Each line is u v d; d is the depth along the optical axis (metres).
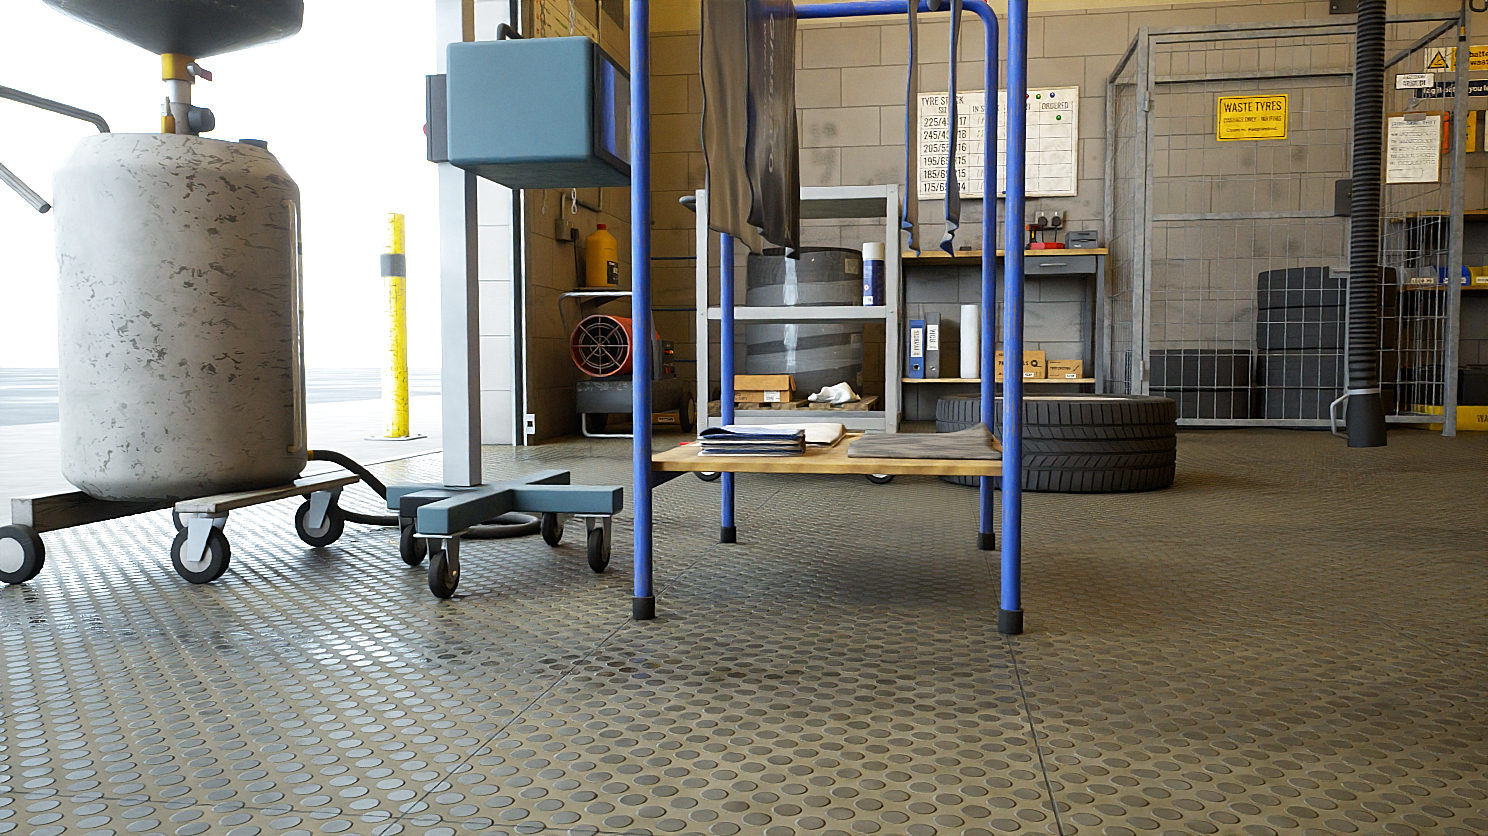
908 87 1.446
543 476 1.996
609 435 4.903
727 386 2.089
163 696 1.153
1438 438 4.830
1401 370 5.749
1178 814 0.850
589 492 1.793
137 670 1.250
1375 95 3.340
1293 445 4.451
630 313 6.243
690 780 0.918
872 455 1.529
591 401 4.866
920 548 2.040
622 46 6.047
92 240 1.718
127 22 1.788
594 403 4.865
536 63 1.666
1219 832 0.818
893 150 6.249
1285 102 5.016
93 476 1.742
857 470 1.451
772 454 1.563
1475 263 5.787
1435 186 5.799
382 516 2.310
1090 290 6.066
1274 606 1.562
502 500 1.776
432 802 0.874
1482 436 4.950
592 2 5.513
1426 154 4.928
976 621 1.472
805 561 1.910
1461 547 2.050
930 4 1.965
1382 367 5.310
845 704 1.119
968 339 5.992
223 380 1.773
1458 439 4.769
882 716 1.081
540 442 4.667
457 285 1.817
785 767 0.947
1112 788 0.901
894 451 1.584
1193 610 1.537
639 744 1.004
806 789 0.899
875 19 6.227
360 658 1.296
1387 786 0.907
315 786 0.908
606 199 5.769
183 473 1.748
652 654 1.310
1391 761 0.963
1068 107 6.068
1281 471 3.427
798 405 5.261
